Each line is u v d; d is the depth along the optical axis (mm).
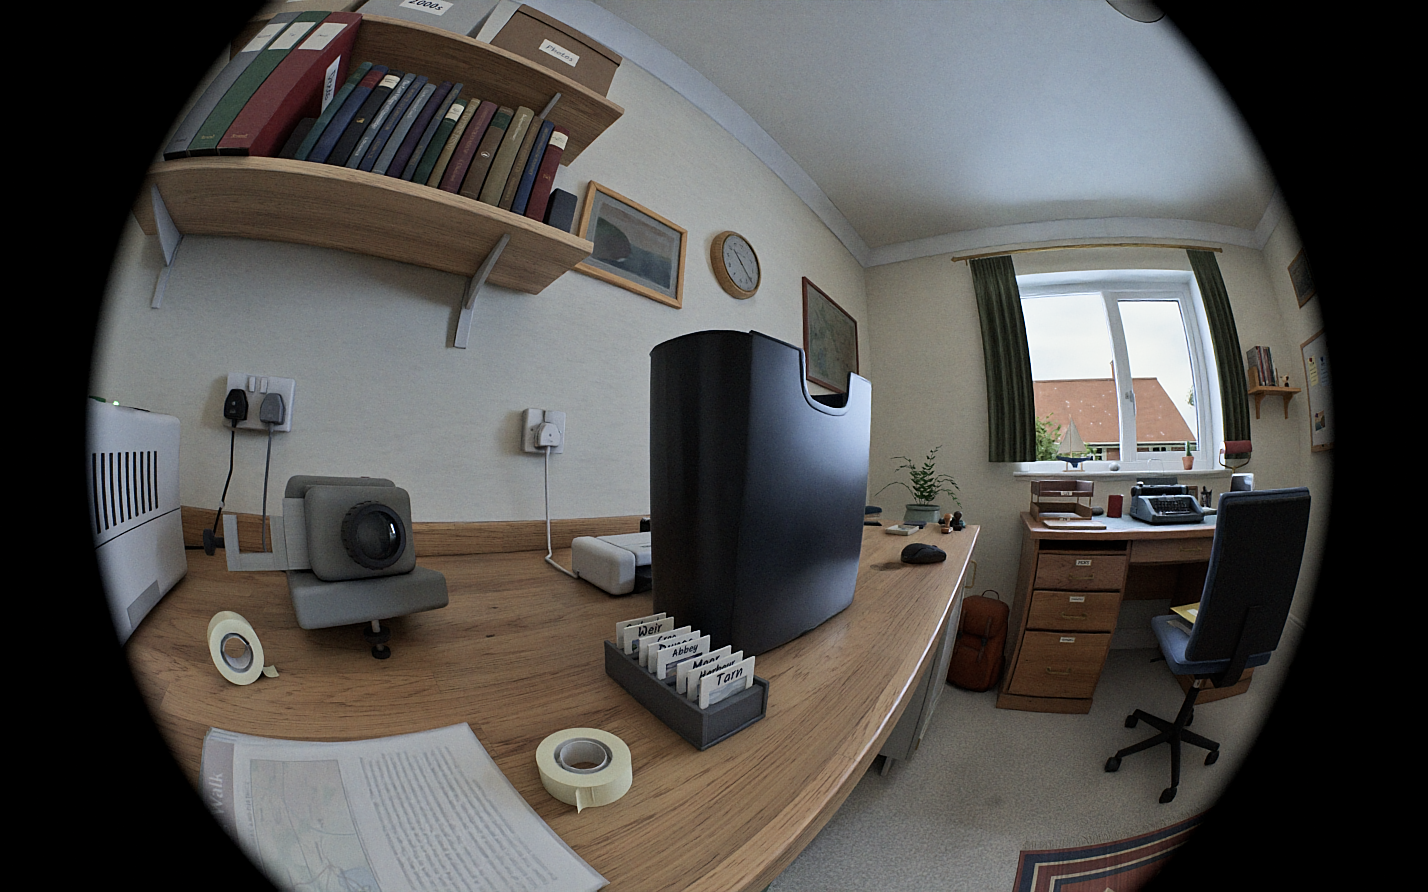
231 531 137
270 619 175
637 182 910
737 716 221
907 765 811
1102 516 1105
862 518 473
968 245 1766
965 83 765
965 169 1240
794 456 359
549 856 90
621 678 271
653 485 369
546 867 83
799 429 364
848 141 1269
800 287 1568
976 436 1766
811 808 140
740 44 829
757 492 328
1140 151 532
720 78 999
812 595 387
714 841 118
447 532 571
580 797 133
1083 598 840
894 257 2097
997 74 653
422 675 218
